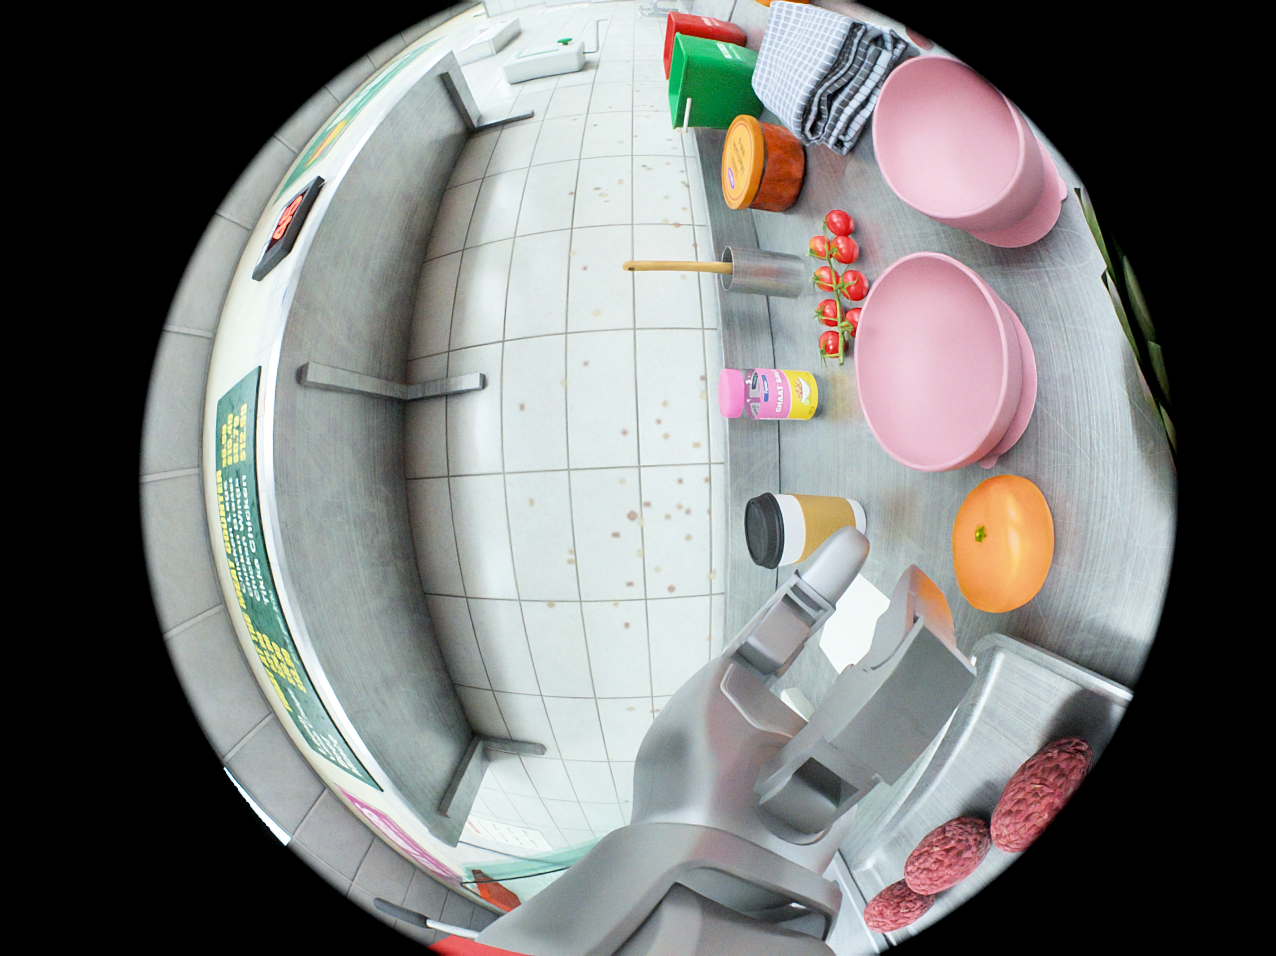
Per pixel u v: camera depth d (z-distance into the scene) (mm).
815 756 53
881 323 176
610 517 481
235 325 326
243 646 432
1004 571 86
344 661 241
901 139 82
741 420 459
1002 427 91
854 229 207
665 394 470
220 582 401
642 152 419
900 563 218
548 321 448
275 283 348
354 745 498
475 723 504
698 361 468
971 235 94
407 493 456
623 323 456
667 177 430
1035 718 52
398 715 307
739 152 264
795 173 245
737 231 430
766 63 113
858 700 55
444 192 396
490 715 503
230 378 354
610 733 520
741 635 127
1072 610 56
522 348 449
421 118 200
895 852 92
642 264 331
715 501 489
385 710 283
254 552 411
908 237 152
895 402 188
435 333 434
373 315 322
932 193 95
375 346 343
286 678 448
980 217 59
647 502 482
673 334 462
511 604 484
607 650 501
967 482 150
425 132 237
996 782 53
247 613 416
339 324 255
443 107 229
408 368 436
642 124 408
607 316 453
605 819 556
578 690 506
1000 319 72
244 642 433
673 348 464
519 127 386
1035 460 93
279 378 171
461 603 479
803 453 394
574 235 434
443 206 402
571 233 433
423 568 469
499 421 457
